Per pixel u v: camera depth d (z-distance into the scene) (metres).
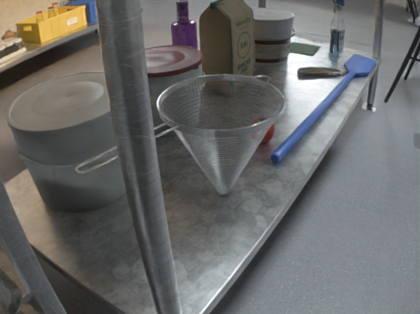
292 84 1.351
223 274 0.679
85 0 2.691
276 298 0.931
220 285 0.658
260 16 1.423
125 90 0.340
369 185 1.284
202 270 0.689
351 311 0.868
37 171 0.769
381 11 1.483
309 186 1.302
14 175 1.425
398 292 0.892
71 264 0.702
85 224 0.798
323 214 1.182
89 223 0.801
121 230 0.782
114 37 0.313
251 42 1.293
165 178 0.925
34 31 2.158
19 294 0.363
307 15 3.352
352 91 1.297
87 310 0.909
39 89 0.867
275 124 1.117
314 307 0.894
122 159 0.387
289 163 0.954
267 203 0.835
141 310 0.615
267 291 0.952
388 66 2.258
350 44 2.618
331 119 1.132
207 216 0.810
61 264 0.701
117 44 0.316
